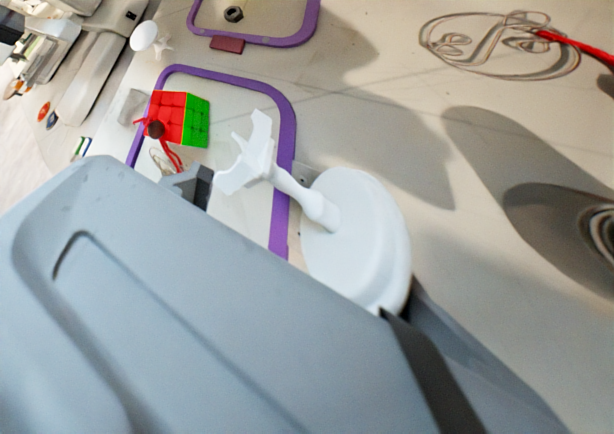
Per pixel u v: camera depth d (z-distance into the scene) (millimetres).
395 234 79
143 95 321
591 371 83
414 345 54
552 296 94
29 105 826
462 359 63
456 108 140
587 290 91
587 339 86
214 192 197
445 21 163
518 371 90
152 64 363
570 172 107
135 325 51
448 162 130
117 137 315
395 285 71
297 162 167
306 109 190
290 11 258
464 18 162
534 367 89
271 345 50
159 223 77
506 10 151
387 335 56
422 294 75
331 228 96
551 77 122
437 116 143
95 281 58
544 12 140
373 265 76
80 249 66
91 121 521
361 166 151
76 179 88
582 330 88
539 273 98
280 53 235
